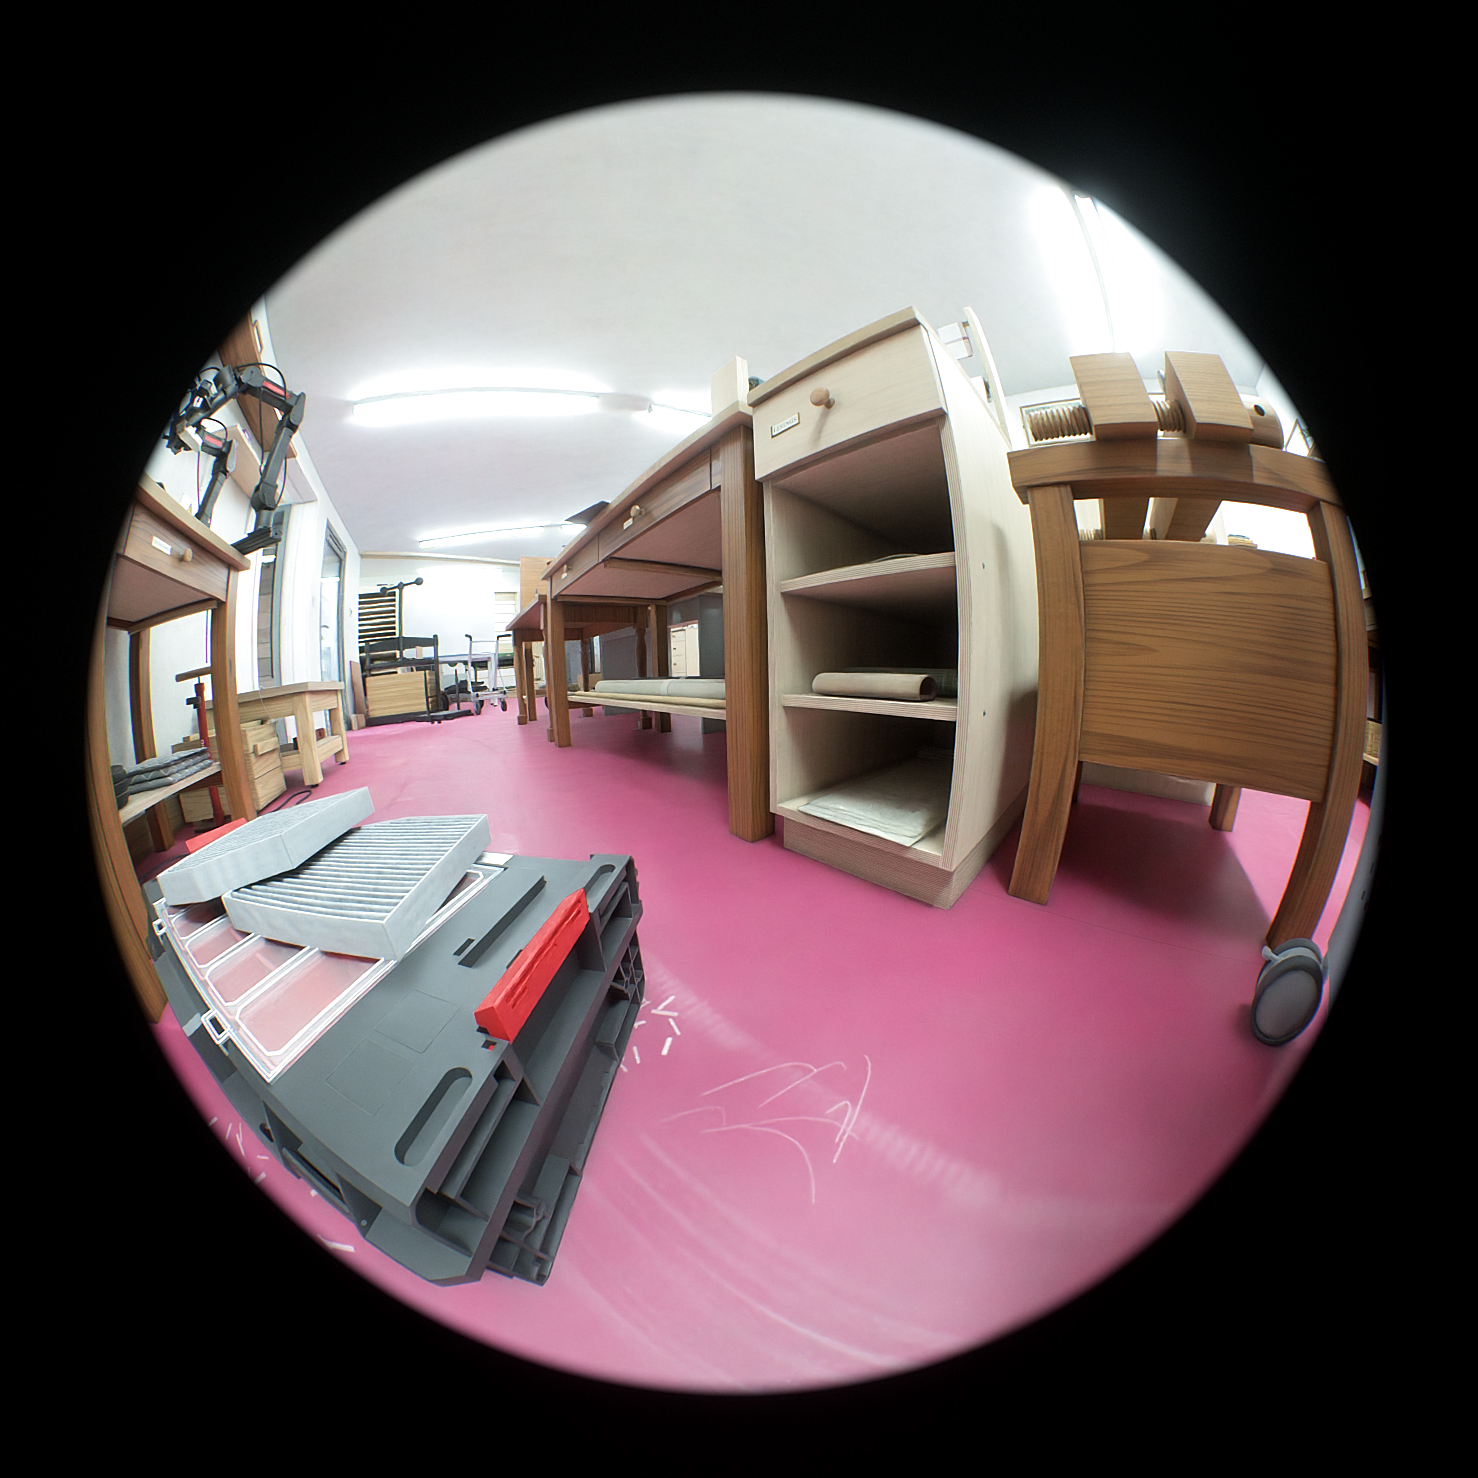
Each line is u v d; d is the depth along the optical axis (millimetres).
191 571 264
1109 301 643
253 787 700
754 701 721
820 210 695
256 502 421
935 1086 234
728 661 739
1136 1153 87
